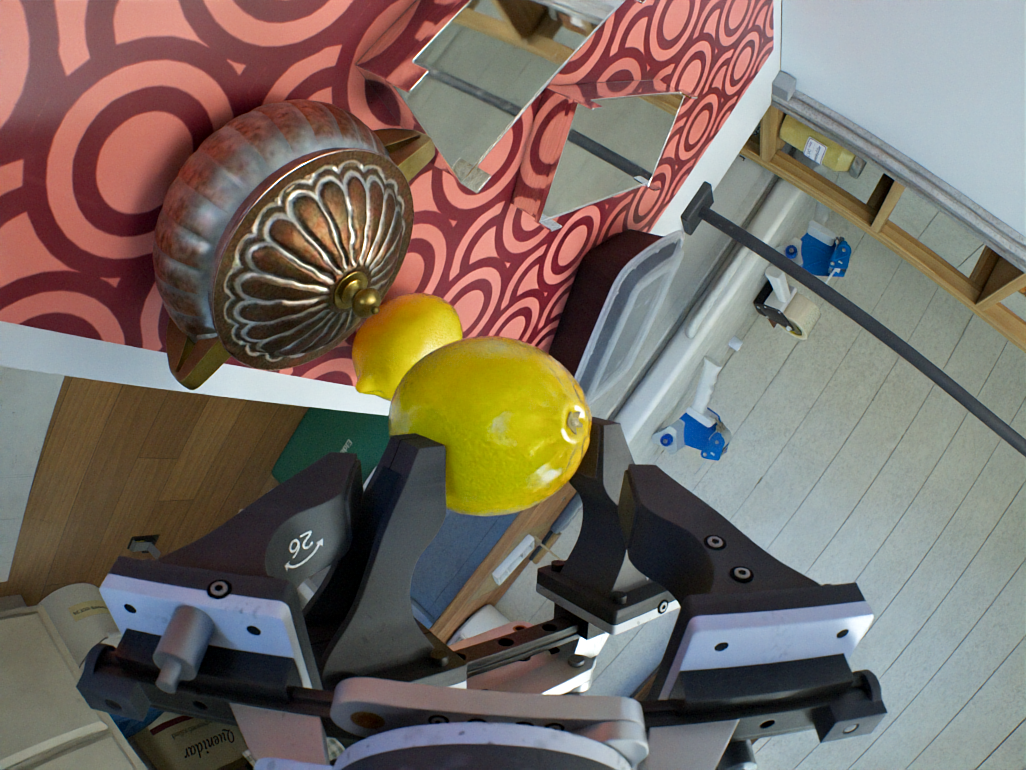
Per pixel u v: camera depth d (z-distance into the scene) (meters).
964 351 1.552
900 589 1.556
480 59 0.277
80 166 0.185
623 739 0.092
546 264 0.546
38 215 0.182
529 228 0.482
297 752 0.102
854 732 0.110
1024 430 1.454
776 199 1.213
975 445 1.512
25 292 0.194
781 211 1.208
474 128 0.308
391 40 0.254
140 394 1.300
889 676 1.524
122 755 1.018
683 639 0.117
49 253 0.194
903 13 0.481
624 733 0.093
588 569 0.235
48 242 0.191
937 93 0.545
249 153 0.207
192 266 0.213
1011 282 0.791
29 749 0.904
